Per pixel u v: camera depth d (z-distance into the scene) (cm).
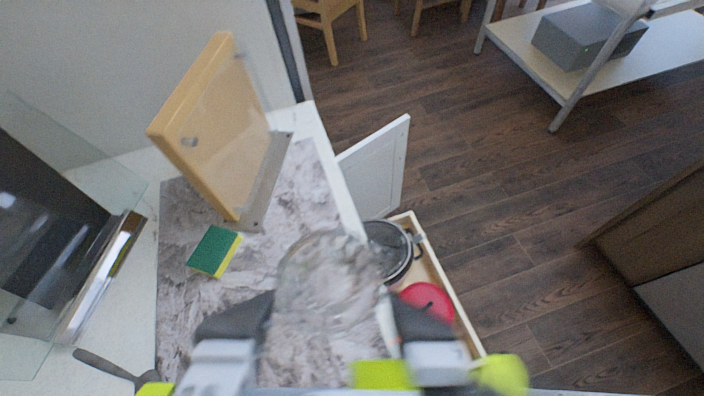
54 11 44.6
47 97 53.6
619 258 118.7
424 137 182.9
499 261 138.9
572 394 58.8
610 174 158.2
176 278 50.4
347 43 243.0
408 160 174.6
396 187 127.7
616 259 120.1
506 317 126.2
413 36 240.0
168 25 50.5
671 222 97.5
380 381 11.0
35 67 49.4
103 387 42.8
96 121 59.9
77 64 50.9
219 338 13.2
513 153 170.8
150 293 49.6
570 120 180.0
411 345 13.6
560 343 119.5
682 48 171.5
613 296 126.9
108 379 43.3
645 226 105.0
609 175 157.9
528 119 183.3
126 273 51.9
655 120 174.5
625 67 167.3
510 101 192.7
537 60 176.9
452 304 107.3
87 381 43.4
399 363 11.9
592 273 132.6
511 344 120.8
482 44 226.9
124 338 46.1
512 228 146.9
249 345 13.1
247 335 13.3
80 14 45.8
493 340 122.1
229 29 53.9
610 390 110.3
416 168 171.1
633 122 175.1
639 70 165.1
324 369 41.4
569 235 142.6
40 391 43.2
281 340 43.9
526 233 145.0
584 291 128.9
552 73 169.8
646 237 106.8
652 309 112.1
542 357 117.6
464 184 162.6
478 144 176.4
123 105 59.0
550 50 174.0
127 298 49.5
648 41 177.3
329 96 210.4
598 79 164.1
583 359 116.1
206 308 47.3
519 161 167.5
